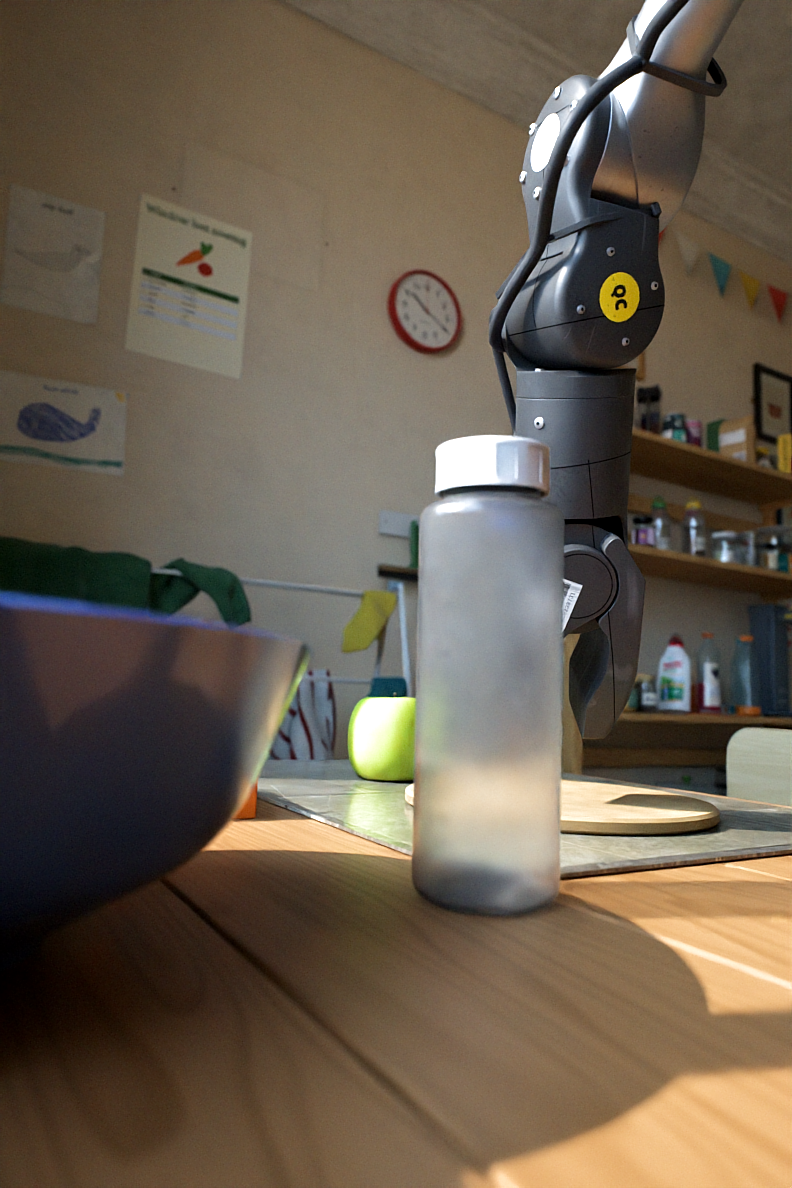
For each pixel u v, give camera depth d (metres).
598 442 0.413
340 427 2.199
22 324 1.796
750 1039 0.173
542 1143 0.129
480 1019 0.177
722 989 0.203
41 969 0.197
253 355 2.083
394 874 0.317
